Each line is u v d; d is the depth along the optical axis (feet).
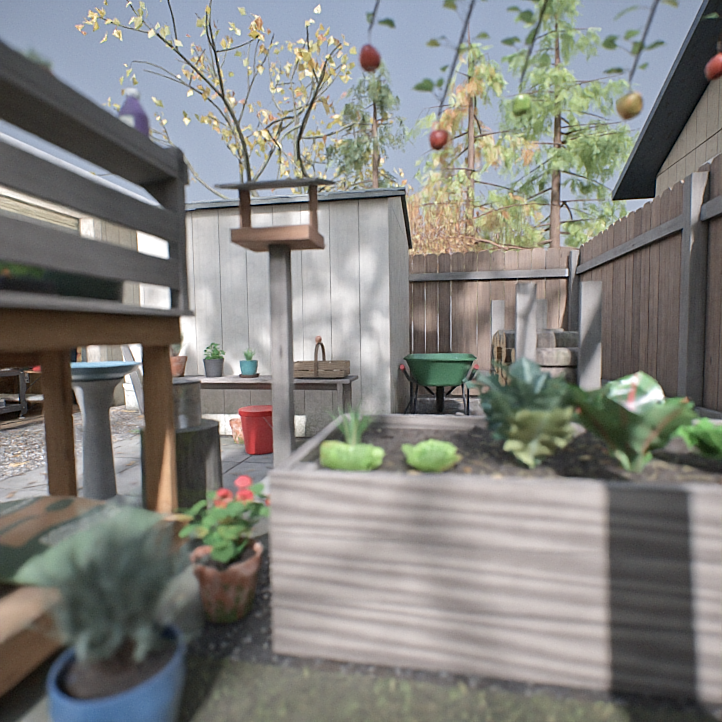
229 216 11.140
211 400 11.531
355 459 3.822
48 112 3.155
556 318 16.720
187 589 4.516
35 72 2.938
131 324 3.978
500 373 8.374
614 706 3.032
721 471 3.888
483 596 3.279
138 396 14.811
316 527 3.463
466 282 17.177
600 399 4.012
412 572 3.358
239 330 11.283
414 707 3.046
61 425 4.923
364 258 10.641
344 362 9.747
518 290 6.763
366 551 3.408
